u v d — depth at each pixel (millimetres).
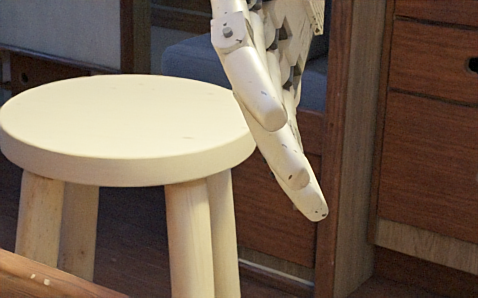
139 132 1322
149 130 1331
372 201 2153
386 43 2033
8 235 2416
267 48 373
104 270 2256
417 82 2006
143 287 2185
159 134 1317
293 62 387
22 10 2557
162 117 1383
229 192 1530
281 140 305
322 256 2051
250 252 2228
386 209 2126
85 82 1531
